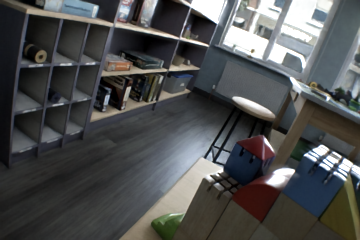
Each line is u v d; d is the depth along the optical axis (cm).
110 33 151.2
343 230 15.2
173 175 177.6
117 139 196.6
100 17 157.7
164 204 34.0
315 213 16.6
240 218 21.1
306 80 354.7
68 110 149.0
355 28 310.4
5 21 101.4
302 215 17.2
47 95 127.9
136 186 152.0
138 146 198.3
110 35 157.6
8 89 108.6
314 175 16.7
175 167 188.6
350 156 269.8
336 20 308.3
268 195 19.3
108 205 128.7
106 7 154.4
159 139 222.5
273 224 18.8
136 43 252.1
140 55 236.9
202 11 274.4
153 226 29.1
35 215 104.1
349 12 309.2
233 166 25.5
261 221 19.9
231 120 355.1
